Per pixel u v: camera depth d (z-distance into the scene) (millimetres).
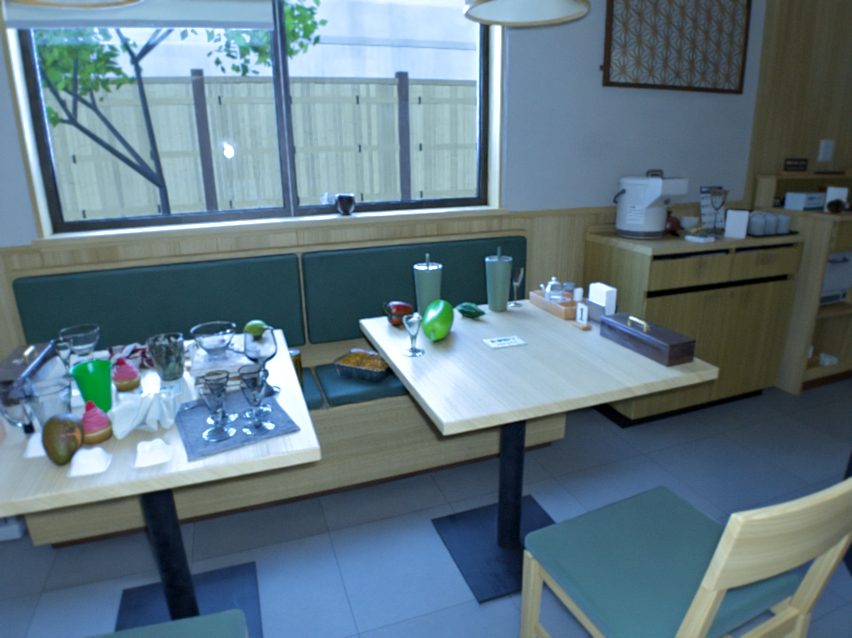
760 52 2612
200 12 1758
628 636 905
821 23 2696
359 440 1955
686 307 2304
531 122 2302
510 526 1692
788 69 2703
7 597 1524
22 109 1687
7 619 1445
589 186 2490
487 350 1472
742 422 2488
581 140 2408
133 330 1915
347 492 2049
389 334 1614
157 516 1285
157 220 2006
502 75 2189
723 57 2530
